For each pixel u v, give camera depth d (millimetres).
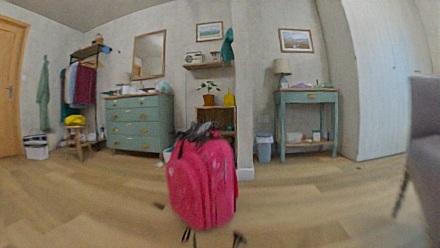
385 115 1135
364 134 1186
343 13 1203
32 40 1263
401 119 1091
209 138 682
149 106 1659
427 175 178
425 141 269
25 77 1251
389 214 434
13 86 1083
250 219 706
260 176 1253
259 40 1893
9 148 986
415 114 367
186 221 655
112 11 1962
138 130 1690
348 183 879
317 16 1756
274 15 1849
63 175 988
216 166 650
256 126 1932
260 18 1878
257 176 1258
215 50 1977
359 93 1189
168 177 739
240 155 1220
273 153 1896
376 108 1155
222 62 1779
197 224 595
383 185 697
